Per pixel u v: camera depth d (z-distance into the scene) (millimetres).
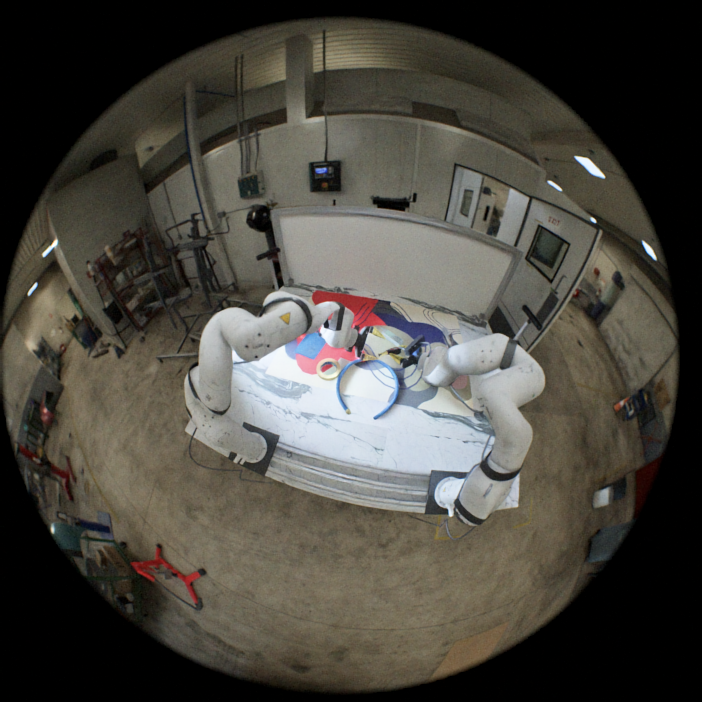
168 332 2539
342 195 1801
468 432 707
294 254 1265
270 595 631
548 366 1958
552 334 2449
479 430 705
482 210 3939
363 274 1271
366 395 849
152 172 1480
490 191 5156
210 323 368
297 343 1049
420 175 1376
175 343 2359
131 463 1153
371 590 707
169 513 950
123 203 1212
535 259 1831
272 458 646
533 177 730
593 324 3014
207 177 1611
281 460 643
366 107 843
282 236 1162
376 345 1032
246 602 524
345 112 932
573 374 1799
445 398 821
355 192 1740
